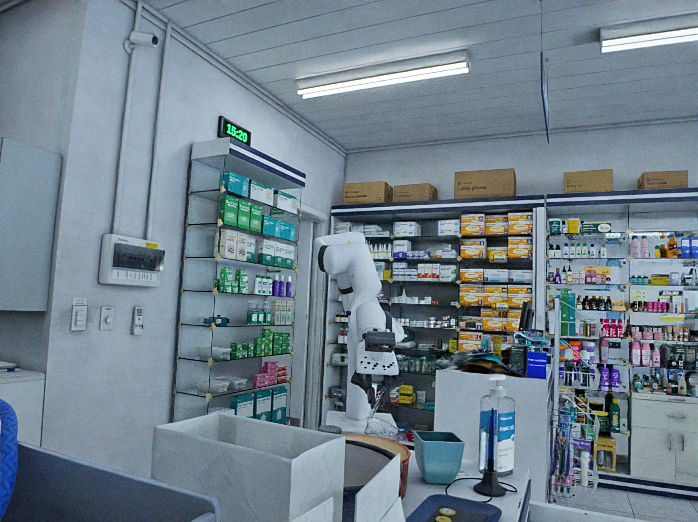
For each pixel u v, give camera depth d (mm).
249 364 3425
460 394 2005
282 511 378
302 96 3544
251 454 401
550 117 3907
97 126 2361
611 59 2953
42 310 2143
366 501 364
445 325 4088
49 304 2161
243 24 2786
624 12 2474
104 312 2397
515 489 918
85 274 2308
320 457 423
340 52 3064
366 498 364
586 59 2980
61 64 2322
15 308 2031
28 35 2489
